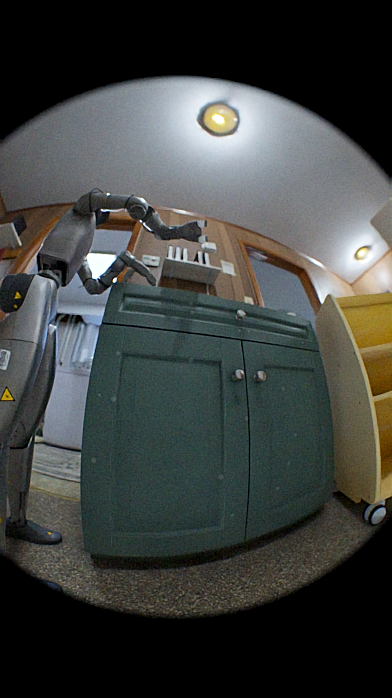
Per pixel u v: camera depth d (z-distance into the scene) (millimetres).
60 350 2904
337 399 564
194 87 384
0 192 896
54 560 170
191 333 511
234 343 520
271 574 162
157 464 348
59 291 2709
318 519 327
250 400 456
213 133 780
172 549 253
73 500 543
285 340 578
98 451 331
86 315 2993
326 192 1018
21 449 316
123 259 672
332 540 193
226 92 397
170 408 408
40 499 450
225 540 279
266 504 337
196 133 794
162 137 835
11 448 303
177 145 910
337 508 337
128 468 332
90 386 386
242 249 1458
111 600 102
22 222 924
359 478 304
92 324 3190
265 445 410
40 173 915
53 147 714
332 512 329
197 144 894
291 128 559
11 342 222
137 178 1208
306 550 203
